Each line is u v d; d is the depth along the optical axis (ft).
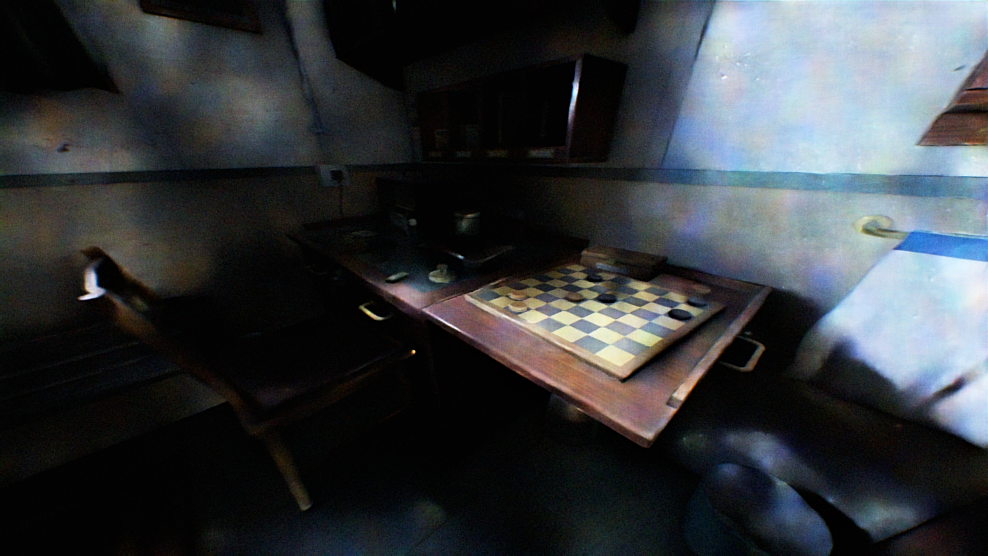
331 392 2.296
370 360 2.561
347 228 3.606
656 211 2.180
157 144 2.531
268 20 2.619
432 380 2.263
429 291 1.940
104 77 1.910
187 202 2.811
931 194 1.349
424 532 2.514
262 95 2.806
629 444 3.249
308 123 3.116
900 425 1.753
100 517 2.635
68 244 2.477
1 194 2.179
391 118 3.596
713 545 2.133
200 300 3.102
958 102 0.997
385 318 2.216
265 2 2.562
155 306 2.257
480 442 3.208
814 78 1.446
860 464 1.967
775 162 1.656
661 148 1.988
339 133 3.329
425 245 2.861
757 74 1.567
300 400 2.208
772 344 2.027
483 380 2.654
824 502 2.218
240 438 3.368
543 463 3.061
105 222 2.549
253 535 2.507
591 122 1.955
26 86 1.803
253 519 2.617
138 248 2.743
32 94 2.081
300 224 3.491
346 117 3.303
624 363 1.204
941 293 1.275
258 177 3.057
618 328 1.442
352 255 2.641
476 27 2.318
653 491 2.798
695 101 1.780
